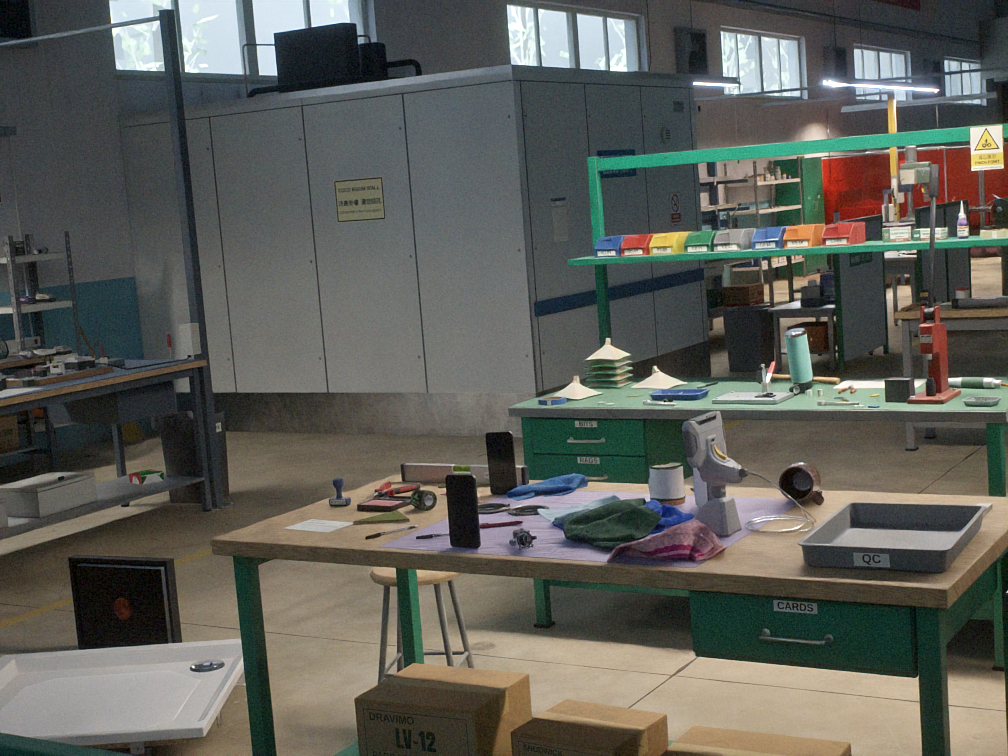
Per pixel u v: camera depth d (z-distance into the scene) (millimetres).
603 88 10961
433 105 10196
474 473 4179
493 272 10143
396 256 10526
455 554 3377
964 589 2911
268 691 3812
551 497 3914
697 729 3752
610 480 5491
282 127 10871
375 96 10423
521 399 10170
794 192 23314
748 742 3641
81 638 5929
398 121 10357
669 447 5577
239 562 3753
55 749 2170
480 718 3799
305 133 10774
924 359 8963
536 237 10125
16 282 10272
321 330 10953
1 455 9909
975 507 3241
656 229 11712
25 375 7845
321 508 4007
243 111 11031
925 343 4953
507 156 9961
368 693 3971
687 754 3595
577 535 3365
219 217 11289
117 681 5086
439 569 3395
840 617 2957
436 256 10357
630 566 3152
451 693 3920
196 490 8720
